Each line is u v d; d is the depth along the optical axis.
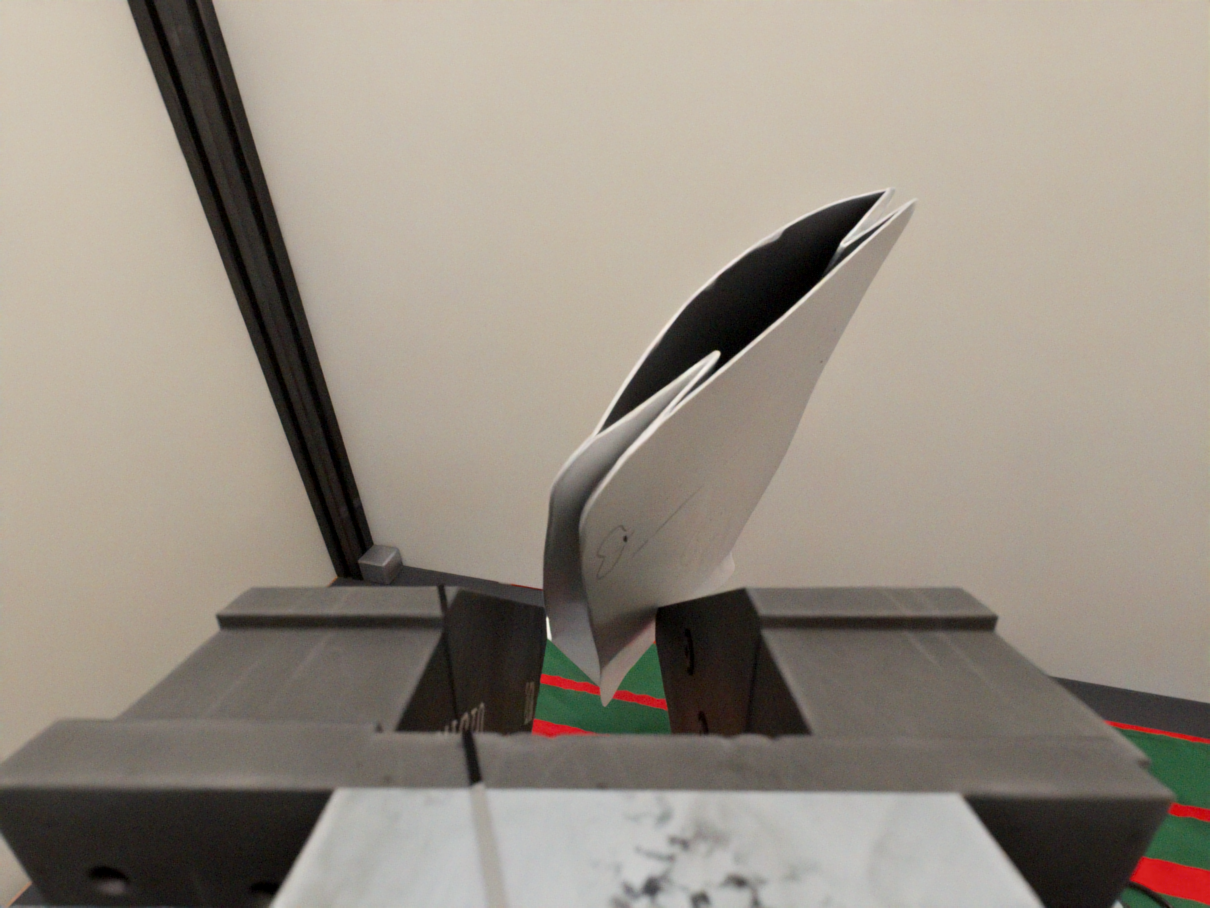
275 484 0.373
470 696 0.056
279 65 0.272
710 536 0.124
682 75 0.233
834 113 0.227
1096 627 0.331
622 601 0.098
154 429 0.282
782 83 0.226
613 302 0.295
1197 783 0.292
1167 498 0.279
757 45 0.222
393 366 0.356
